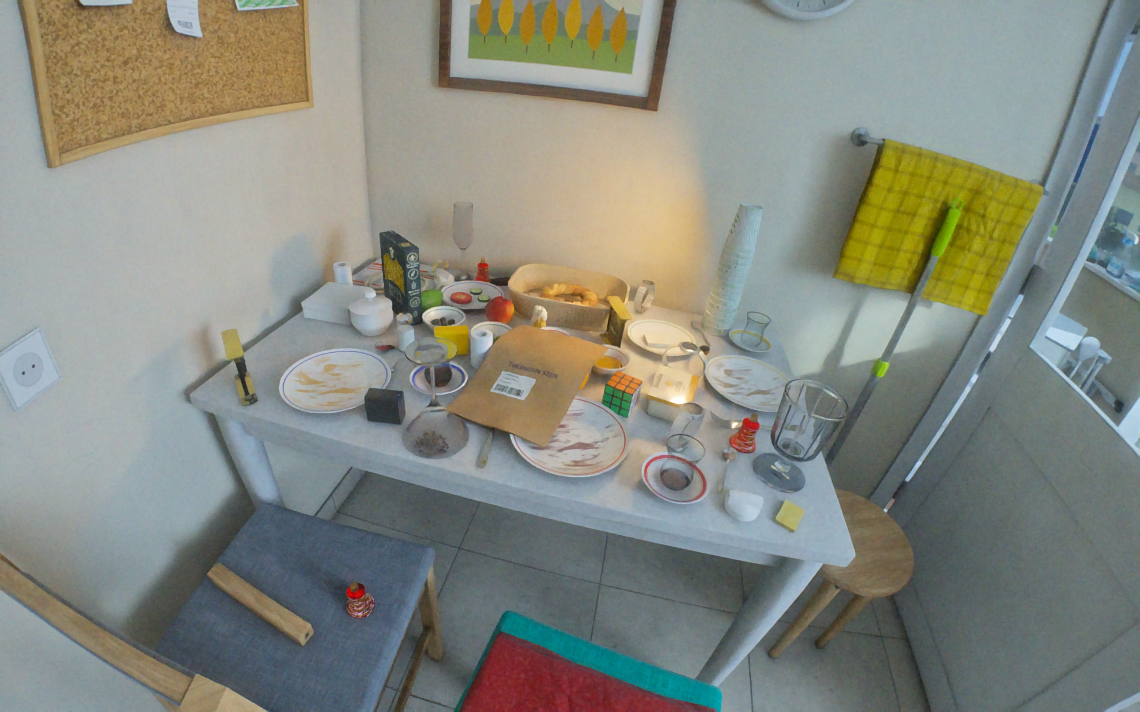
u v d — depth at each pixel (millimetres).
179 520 861
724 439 868
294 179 1029
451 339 982
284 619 719
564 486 735
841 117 996
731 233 1094
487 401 865
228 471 994
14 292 475
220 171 815
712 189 1149
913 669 1186
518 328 1020
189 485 881
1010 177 899
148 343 737
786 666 1203
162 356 772
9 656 469
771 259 1207
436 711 1041
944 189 950
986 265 1012
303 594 793
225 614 732
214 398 808
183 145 716
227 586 747
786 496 758
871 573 974
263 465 959
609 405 899
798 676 1179
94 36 476
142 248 687
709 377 1010
